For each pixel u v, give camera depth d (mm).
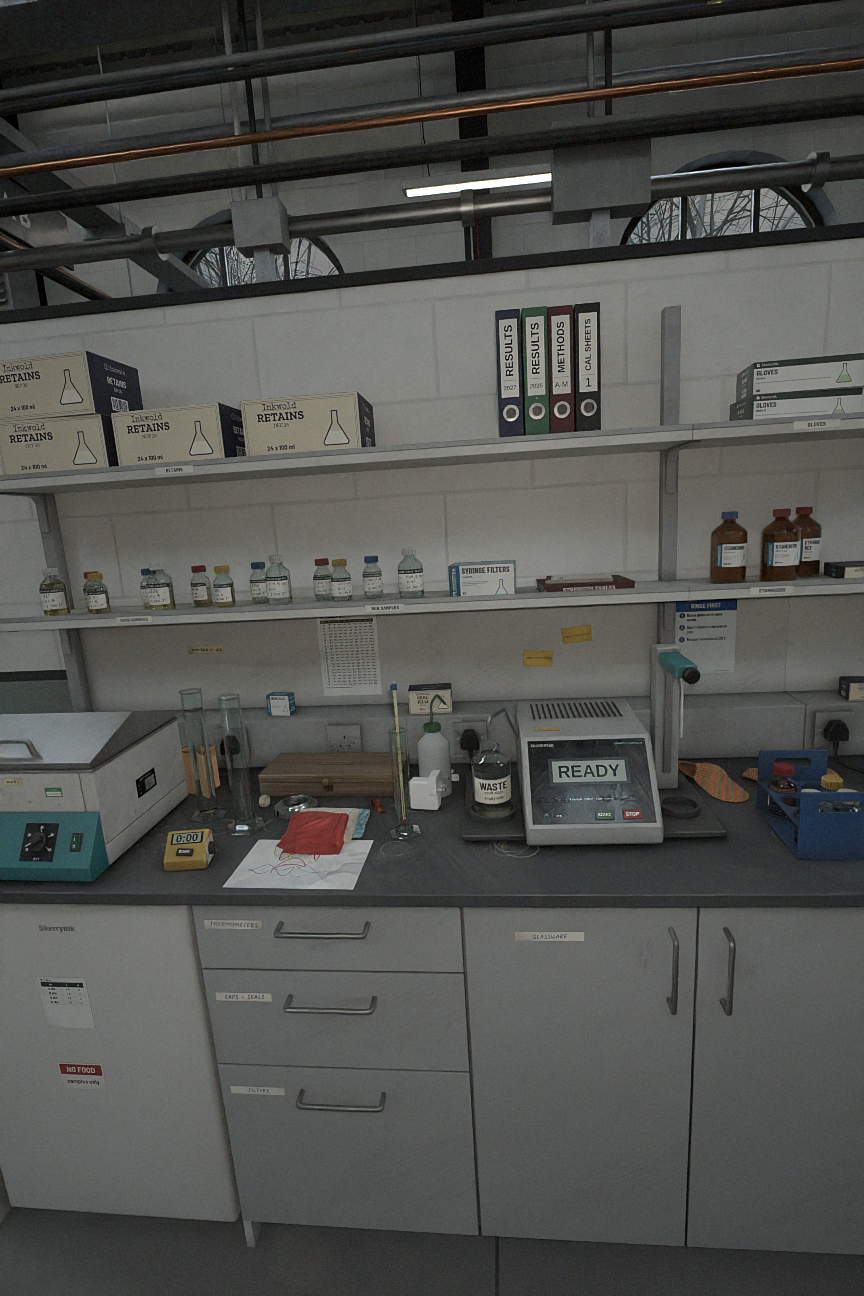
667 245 1423
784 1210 1175
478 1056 1164
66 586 1709
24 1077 1327
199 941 1168
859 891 992
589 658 1634
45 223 2192
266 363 1568
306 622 1686
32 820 1178
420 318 1513
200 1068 1277
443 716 1581
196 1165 1334
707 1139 1157
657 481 1541
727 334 1457
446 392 1543
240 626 1706
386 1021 1167
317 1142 1245
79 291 2085
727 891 1014
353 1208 1273
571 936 1092
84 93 1493
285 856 1205
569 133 1397
